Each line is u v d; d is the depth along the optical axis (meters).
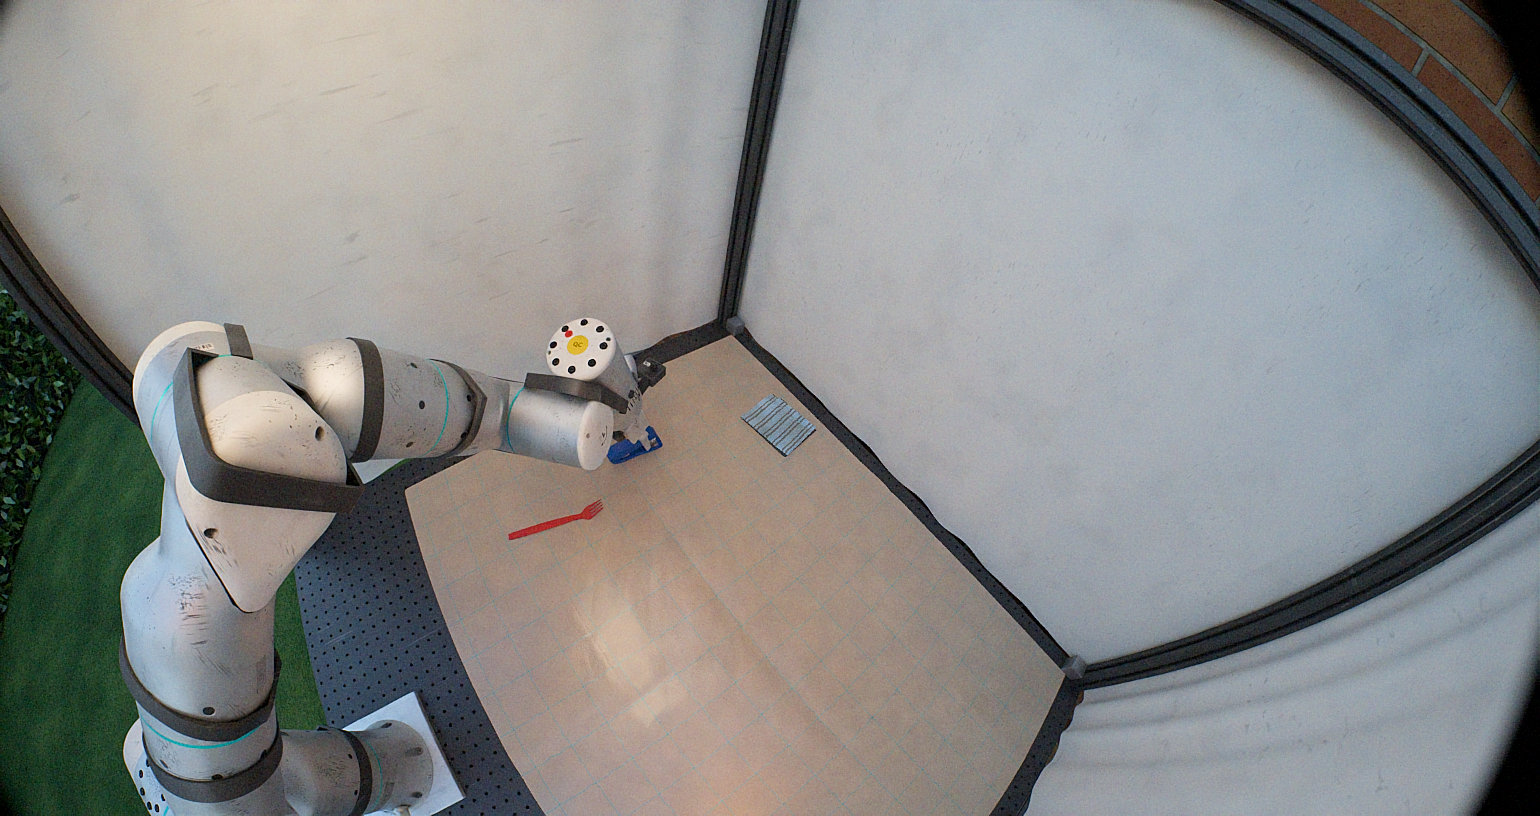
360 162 0.371
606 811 0.437
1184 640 0.427
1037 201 0.459
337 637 0.486
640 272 0.875
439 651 0.534
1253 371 0.292
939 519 0.857
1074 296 0.472
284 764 0.189
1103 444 0.511
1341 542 0.205
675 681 0.591
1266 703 0.222
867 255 0.739
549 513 0.741
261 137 0.256
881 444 0.930
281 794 0.131
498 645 0.568
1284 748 0.157
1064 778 0.450
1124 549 0.522
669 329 1.092
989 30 0.381
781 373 1.082
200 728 0.080
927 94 0.500
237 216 0.281
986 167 0.494
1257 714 0.225
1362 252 0.140
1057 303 0.496
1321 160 0.149
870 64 0.543
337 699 0.421
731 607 0.686
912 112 0.534
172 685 0.074
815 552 0.778
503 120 0.478
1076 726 0.548
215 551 0.101
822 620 0.693
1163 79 0.255
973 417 0.698
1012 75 0.396
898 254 0.685
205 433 0.098
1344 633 0.167
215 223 0.260
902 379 0.806
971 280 0.601
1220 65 0.196
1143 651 0.504
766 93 0.679
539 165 0.567
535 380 0.501
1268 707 0.215
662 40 0.526
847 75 0.584
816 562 0.767
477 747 0.454
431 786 0.383
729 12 0.550
